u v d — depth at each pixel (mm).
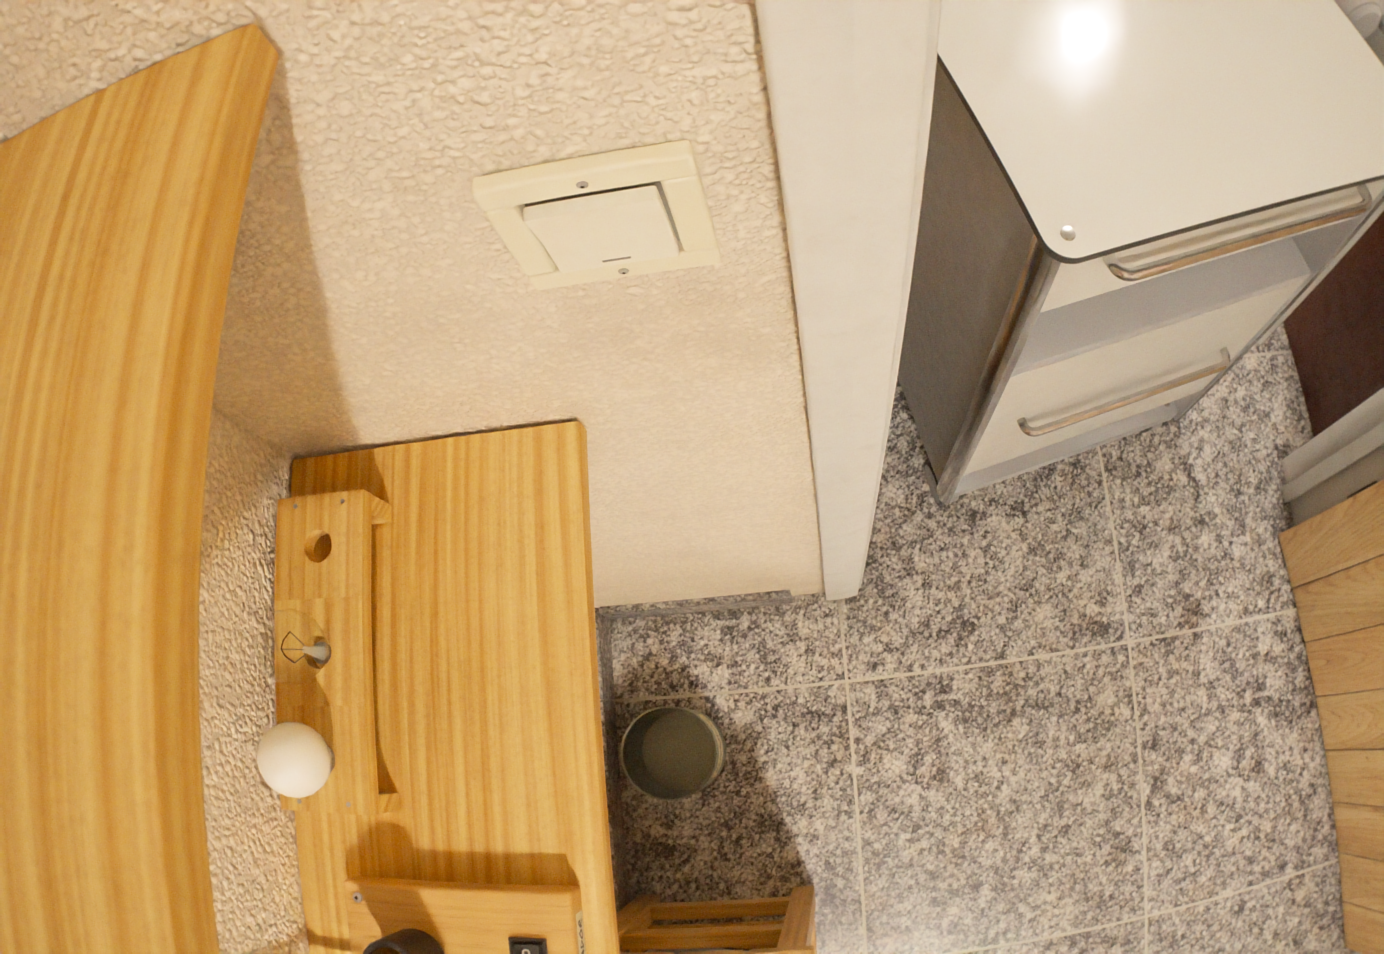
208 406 194
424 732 524
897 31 238
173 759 162
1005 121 608
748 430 621
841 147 292
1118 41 616
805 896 1197
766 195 344
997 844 1254
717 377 525
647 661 1416
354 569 516
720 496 786
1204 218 565
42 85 214
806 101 267
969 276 833
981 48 630
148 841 151
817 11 227
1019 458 1299
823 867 1286
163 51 218
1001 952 1201
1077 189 585
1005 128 607
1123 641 1307
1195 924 1153
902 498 1426
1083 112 602
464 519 558
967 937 1218
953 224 823
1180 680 1273
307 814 519
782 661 1385
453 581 548
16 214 211
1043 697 1306
